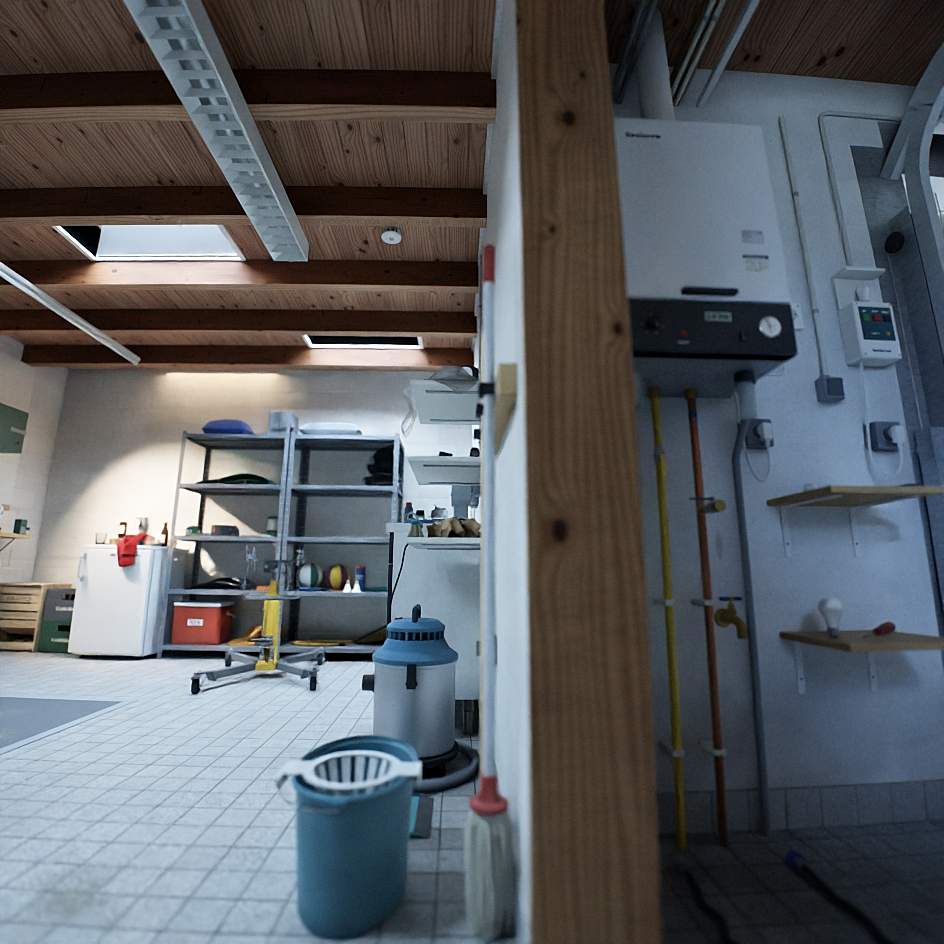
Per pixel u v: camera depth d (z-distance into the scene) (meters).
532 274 0.980
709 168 1.325
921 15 1.572
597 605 0.856
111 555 3.729
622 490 0.898
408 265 3.011
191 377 4.652
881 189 1.719
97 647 3.594
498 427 1.332
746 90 1.793
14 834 1.208
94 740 1.925
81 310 3.552
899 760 1.341
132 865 1.110
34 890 0.995
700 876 1.099
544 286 0.975
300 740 2.010
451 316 3.608
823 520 1.474
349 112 1.827
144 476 4.453
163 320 3.550
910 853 1.153
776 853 1.183
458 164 2.285
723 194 1.309
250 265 2.987
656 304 1.237
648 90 1.540
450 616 2.182
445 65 1.816
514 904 0.947
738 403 1.541
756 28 1.653
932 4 1.535
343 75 1.824
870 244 1.673
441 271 3.009
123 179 2.349
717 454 1.506
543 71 1.084
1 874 1.040
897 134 1.645
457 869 1.136
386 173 2.339
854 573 1.444
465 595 2.201
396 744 1.256
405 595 2.195
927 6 1.543
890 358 1.515
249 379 4.661
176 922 0.929
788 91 1.799
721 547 1.450
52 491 4.404
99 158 2.218
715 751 1.261
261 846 1.216
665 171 1.319
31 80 1.796
